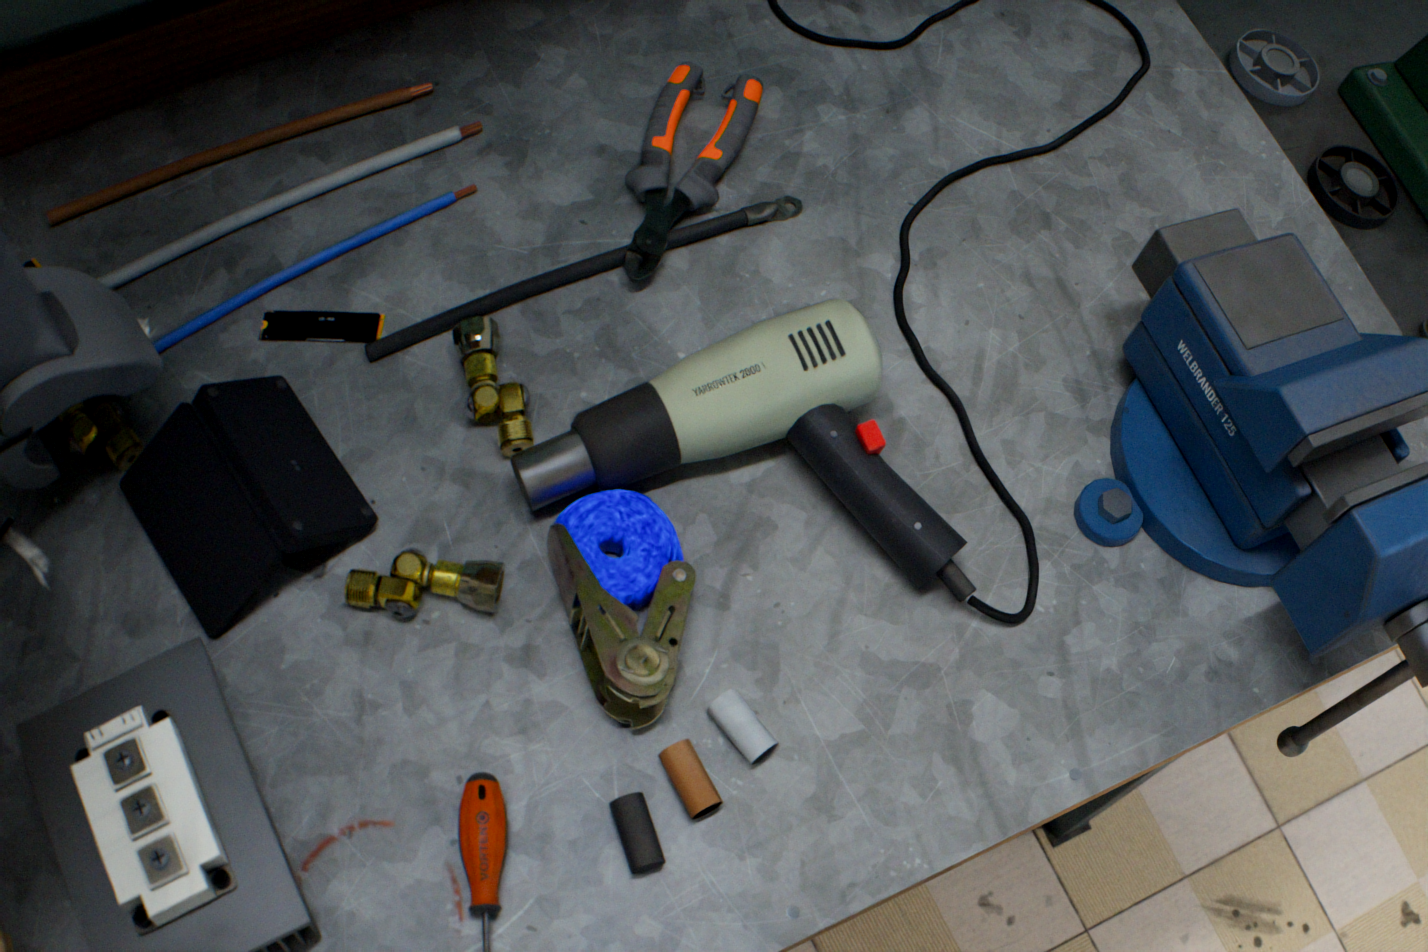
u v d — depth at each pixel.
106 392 0.690
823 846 0.862
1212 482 0.957
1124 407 0.972
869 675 0.895
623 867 0.823
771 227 0.950
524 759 0.819
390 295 0.856
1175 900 1.916
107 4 0.760
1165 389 0.955
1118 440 0.971
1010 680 0.923
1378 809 2.043
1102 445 0.985
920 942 1.800
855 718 0.886
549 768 0.823
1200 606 0.978
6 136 0.775
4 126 0.767
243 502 0.752
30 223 0.786
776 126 0.971
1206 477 0.960
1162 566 0.976
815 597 0.897
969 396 0.963
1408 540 0.840
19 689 0.730
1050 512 0.960
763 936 0.838
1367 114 1.263
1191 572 0.982
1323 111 1.271
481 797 0.807
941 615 0.919
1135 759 0.936
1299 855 1.988
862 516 0.889
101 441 0.765
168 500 0.761
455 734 0.810
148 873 0.668
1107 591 0.959
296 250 0.843
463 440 0.850
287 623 0.792
